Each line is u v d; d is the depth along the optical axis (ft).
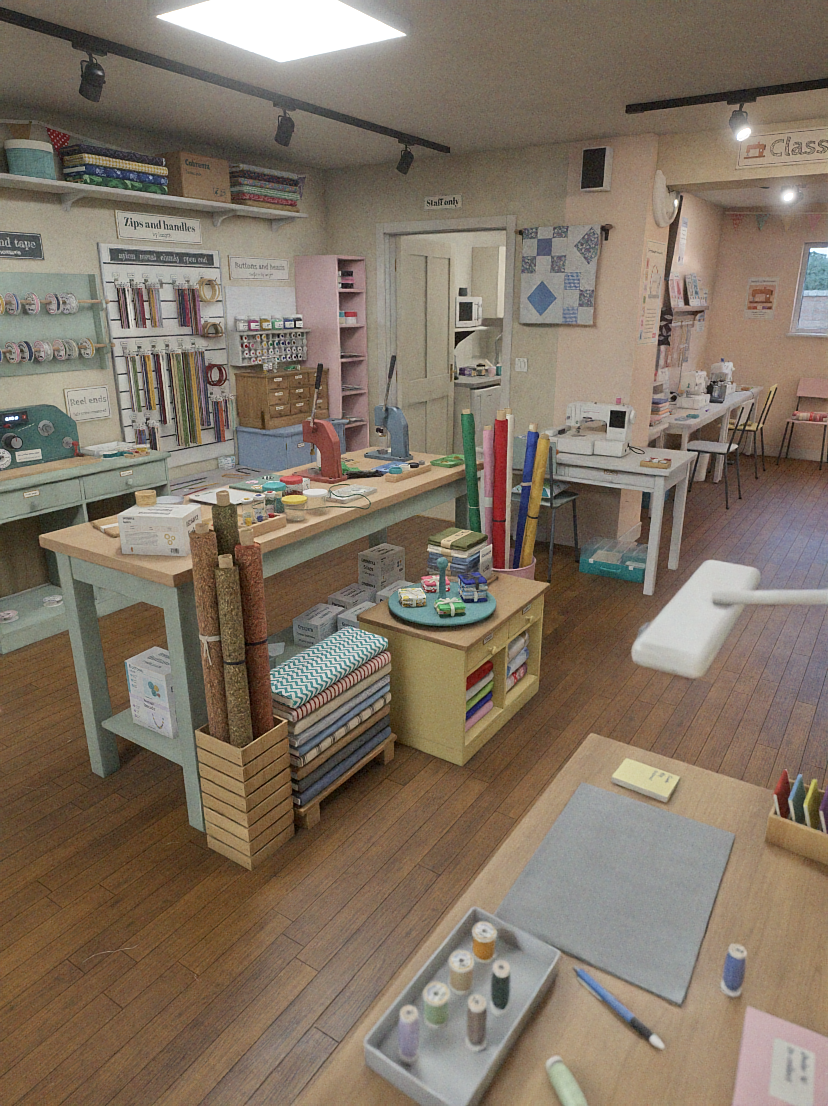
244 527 7.642
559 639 12.213
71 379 13.314
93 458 12.809
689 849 3.830
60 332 12.951
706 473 23.759
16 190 11.966
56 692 10.547
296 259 17.326
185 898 6.943
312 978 6.131
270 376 15.991
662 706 10.219
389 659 8.608
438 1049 2.810
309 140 14.362
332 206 17.821
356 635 8.650
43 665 11.317
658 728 9.698
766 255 24.826
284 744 7.352
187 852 7.517
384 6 7.719
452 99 11.358
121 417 14.220
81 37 8.501
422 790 8.469
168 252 14.438
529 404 16.416
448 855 7.484
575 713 10.043
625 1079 2.716
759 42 8.792
